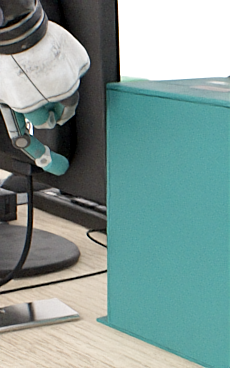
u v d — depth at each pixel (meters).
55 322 1.005
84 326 1.002
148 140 0.911
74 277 1.156
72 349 0.939
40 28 0.870
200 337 0.901
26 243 1.147
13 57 0.875
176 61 5.676
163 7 5.685
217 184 0.853
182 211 0.892
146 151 0.916
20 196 1.579
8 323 0.986
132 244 0.953
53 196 1.484
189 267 0.897
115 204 0.963
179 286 0.912
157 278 0.933
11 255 1.205
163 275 0.926
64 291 1.113
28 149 0.974
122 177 0.948
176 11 5.611
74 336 0.974
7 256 1.200
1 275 1.143
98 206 1.404
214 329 0.885
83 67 0.914
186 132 0.872
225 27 5.347
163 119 0.891
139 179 0.930
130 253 0.958
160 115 0.894
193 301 0.900
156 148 0.905
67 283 1.143
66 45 0.903
